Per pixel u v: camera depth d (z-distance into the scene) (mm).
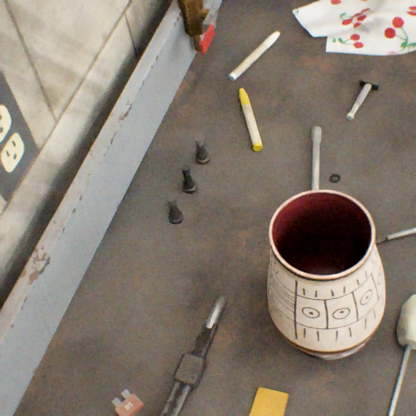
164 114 1083
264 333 874
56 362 882
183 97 1103
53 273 867
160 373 860
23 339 834
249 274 921
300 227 800
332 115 1053
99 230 959
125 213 994
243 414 822
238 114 1073
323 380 834
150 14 1093
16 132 740
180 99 1102
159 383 853
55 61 875
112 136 940
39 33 831
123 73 1048
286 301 753
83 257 932
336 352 798
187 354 850
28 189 878
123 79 1052
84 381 864
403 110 1044
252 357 859
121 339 890
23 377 852
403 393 816
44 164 900
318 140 1016
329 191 746
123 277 938
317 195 749
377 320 795
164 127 1074
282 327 800
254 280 916
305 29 1158
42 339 876
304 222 793
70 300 923
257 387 838
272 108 1073
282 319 786
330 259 872
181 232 968
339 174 994
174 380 853
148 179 1023
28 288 825
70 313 917
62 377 870
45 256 846
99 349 885
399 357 840
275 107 1073
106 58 991
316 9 1179
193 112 1084
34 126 859
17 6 782
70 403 851
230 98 1092
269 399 822
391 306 877
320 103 1068
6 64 783
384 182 978
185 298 912
